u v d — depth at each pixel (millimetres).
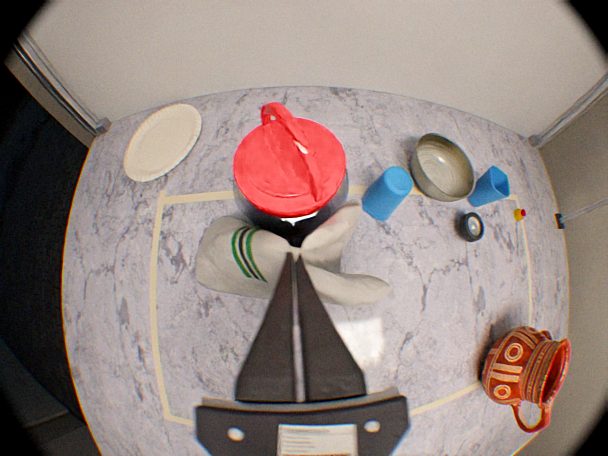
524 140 508
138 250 358
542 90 276
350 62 395
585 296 334
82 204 375
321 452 60
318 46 353
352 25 295
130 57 267
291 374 95
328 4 248
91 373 269
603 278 239
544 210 434
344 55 376
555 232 417
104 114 397
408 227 391
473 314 352
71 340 282
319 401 90
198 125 415
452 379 316
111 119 429
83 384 252
